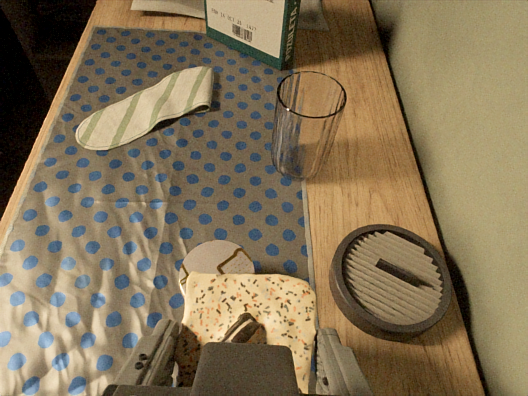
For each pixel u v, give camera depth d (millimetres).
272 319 229
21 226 384
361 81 538
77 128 459
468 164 368
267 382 117
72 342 325
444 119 415
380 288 353
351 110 504
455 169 391
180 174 430
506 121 316
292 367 126
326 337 215
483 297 339
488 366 330
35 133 1515
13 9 1009
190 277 239
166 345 197
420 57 478
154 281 357
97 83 507
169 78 512
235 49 561
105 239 380
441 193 417
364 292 348
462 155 379
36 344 322
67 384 307
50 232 382
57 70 1246
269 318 230
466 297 365
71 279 356
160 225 391
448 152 405
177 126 470
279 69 539
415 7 496
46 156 435
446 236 404
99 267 364
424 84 465
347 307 335
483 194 344
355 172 446
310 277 368
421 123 469
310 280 366
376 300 338
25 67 1542
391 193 431
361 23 619
